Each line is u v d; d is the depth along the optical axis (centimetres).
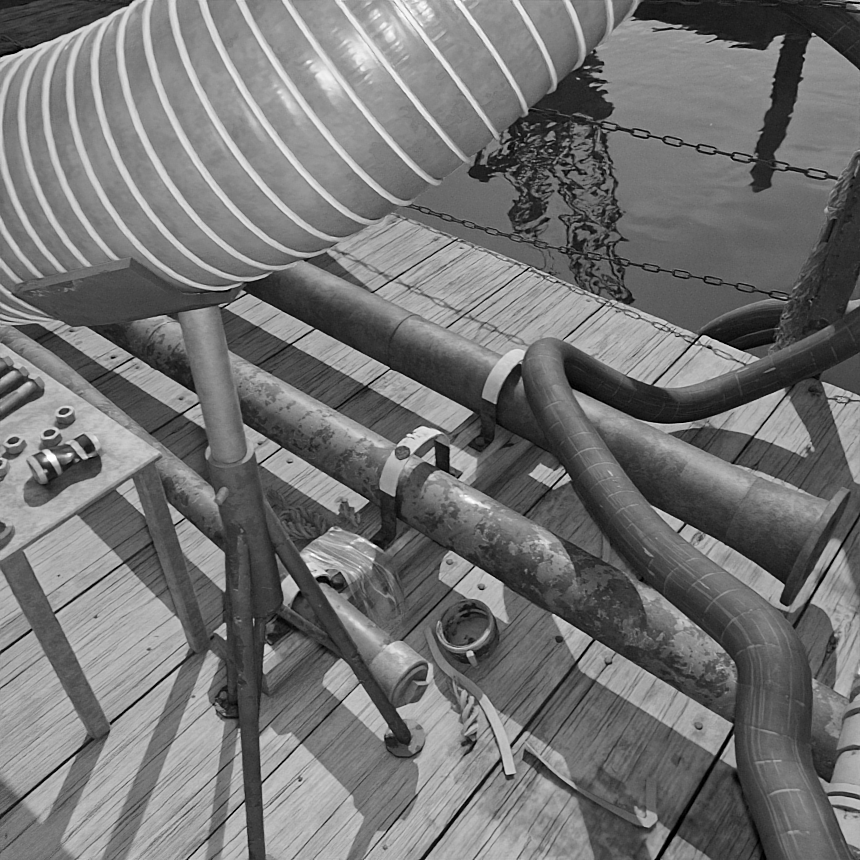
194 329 89.9
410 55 61.7
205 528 181.0
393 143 65.7
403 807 152.7
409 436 180.3
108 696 169.5
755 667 113.7
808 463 218.6
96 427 146.5
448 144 68.0
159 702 168.3
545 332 262.1
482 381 206.2
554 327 264.1
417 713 166.6
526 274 287.2
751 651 115.2
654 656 153.2
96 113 67.2
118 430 146.0
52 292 76.8
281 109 63.2
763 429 228.6
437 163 70.1
